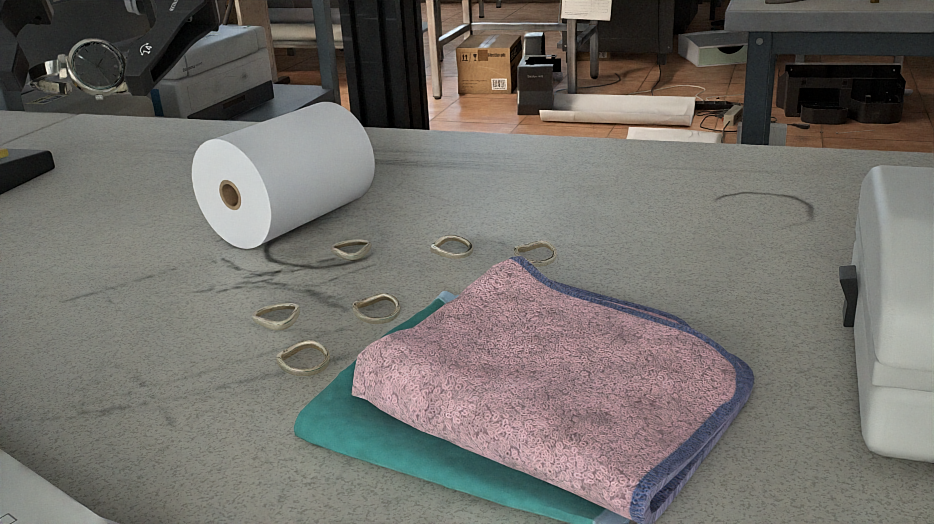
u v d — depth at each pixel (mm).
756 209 499
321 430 317
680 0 5293
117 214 548
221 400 353
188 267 470
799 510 278
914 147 3315
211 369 375
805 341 369
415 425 314
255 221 472
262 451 321
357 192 521
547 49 5212
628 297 413
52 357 392
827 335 373
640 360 326
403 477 304
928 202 308
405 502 292
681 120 3647
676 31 5380
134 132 713
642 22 4659
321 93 2382
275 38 4701
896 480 289
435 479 295
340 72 4964
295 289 440
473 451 301
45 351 397
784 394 336
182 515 292
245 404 350
